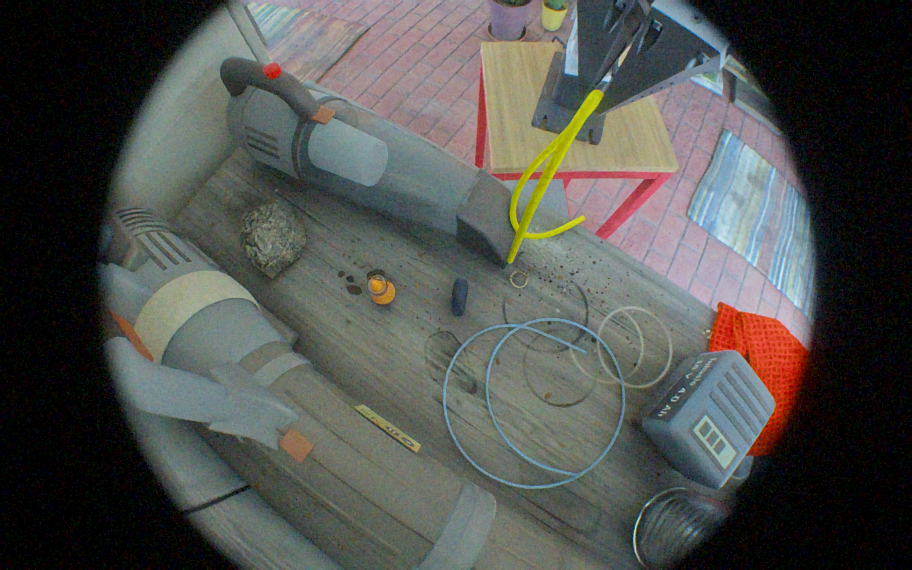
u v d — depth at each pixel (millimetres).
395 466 220
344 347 342
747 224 1234
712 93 1466
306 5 1731
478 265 365
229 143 445
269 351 251
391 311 352
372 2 1703
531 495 296
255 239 333
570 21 1617
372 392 328
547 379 328
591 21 158
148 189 367
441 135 1387
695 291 1162
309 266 369
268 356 246
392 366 335
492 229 310
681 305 346
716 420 239
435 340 342
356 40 1593
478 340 341
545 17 1528
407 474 219
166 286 237
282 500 297
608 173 551
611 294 352
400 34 1599
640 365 329
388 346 341
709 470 228
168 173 383
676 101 1439
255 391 210
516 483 300
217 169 451
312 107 294
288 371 245
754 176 1306
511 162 534
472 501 219
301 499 297
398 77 1499
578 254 367
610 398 320
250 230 343
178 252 271
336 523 290
